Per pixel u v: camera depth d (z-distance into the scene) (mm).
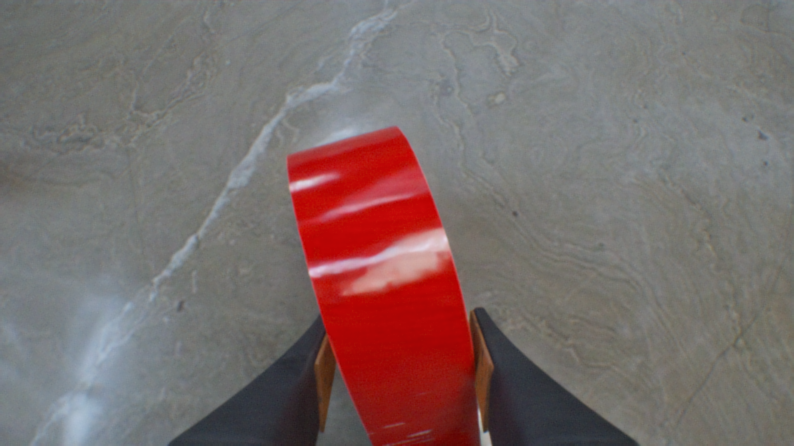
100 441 174
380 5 257
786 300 190
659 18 252
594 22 250
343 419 177
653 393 178
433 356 120
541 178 214
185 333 190
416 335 117
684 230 203
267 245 204
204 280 199
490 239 204
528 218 207
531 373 105
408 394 127
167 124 230
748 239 201
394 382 122
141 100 236
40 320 193
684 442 170
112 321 193
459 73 237
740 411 173
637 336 186
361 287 113
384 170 123
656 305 191
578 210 208
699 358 182
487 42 245
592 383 180
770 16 255
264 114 230
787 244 200
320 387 114
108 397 181
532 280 196
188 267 201
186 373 184
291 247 204
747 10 256
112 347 188
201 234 207
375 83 236
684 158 217
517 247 202
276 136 225
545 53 242
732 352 182
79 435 175
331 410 179
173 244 205
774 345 183
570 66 238
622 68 238
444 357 121
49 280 200
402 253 114
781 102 230
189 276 200
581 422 86
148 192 216
